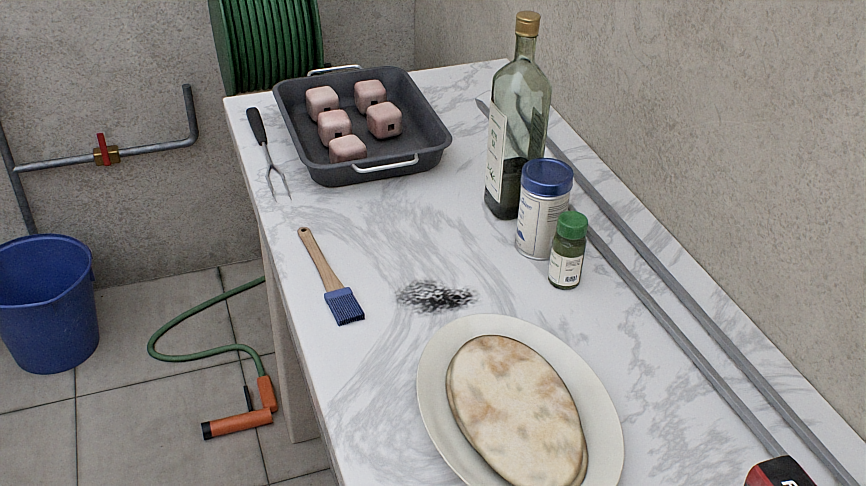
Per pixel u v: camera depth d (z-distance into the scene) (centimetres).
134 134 213.0
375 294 109.9
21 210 210.9
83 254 211.8
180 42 202.9
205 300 234.1
